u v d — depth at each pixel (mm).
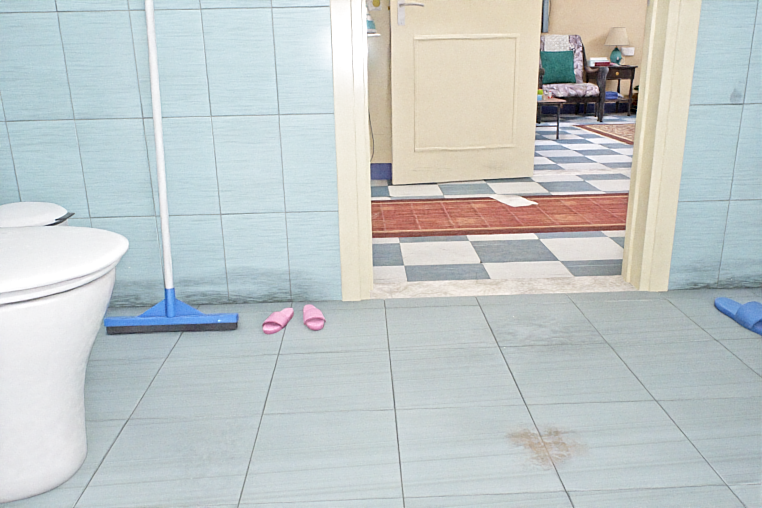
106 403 1532
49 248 1157
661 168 2035
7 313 1034
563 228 2902
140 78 1899
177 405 1517
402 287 2232
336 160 1986
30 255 1119
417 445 1345
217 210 2024
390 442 1357
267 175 1997
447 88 3777
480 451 1321
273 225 2045
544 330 1873
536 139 5681
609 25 7451
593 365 1663
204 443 1367
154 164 1975
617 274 2325
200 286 2097
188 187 1999
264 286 2104
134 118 1935
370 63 3885
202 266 2077
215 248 2060
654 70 1998
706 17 1900
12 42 1858
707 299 2073
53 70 1884
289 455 1321
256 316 2015
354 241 2063
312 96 1930
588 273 2341
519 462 1283
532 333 1855
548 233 2847
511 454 1309
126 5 1838
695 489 1195
